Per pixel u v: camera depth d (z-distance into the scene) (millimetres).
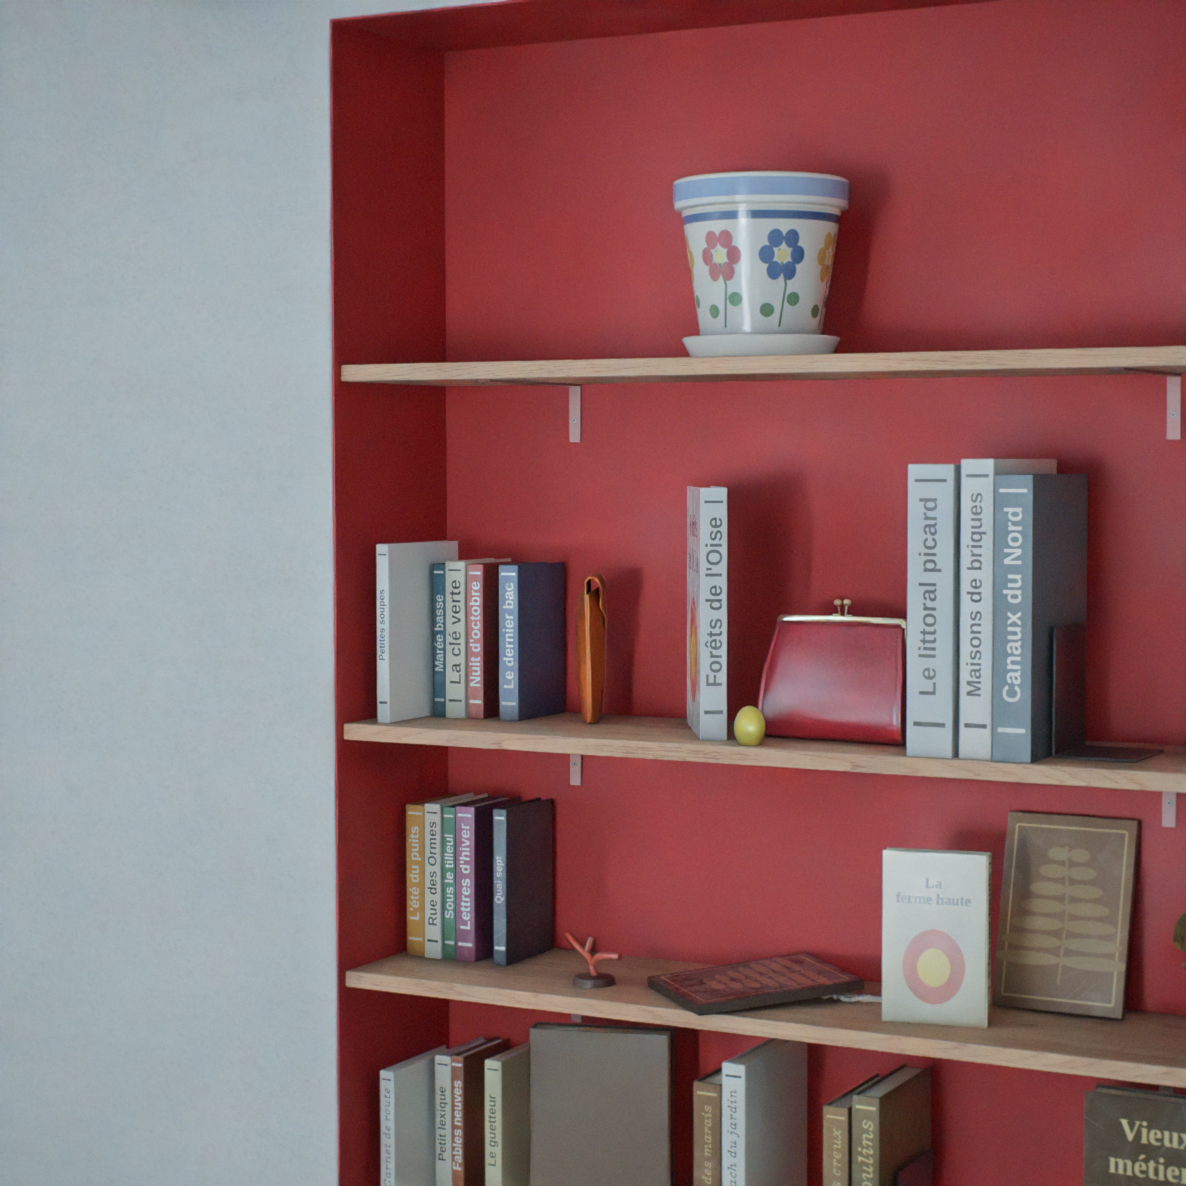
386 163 2792
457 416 2912
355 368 2710
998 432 2598
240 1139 2823
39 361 2906
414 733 2697
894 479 2656
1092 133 2534
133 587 2856
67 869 2924
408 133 2831
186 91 2785
